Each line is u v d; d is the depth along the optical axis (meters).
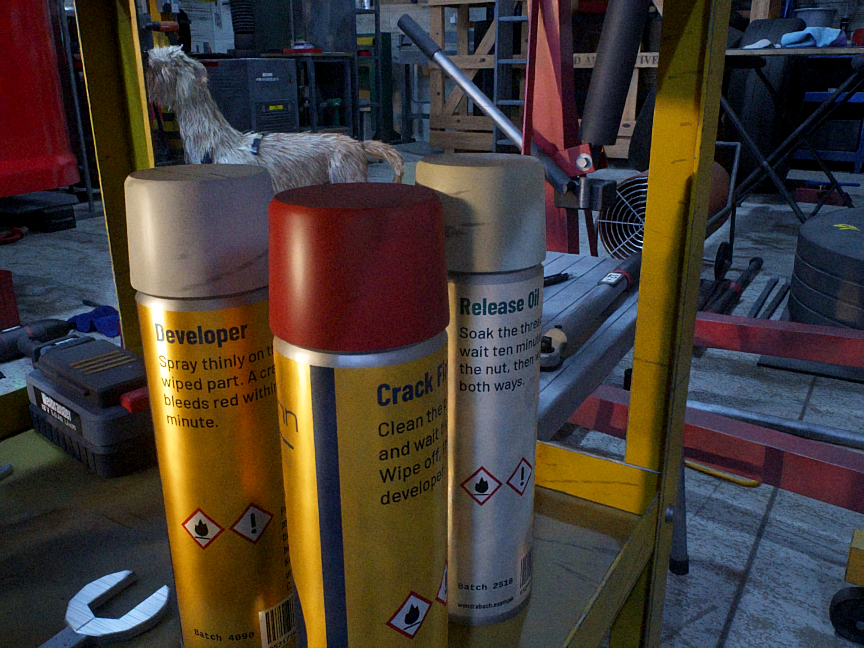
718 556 1.258
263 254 0.321
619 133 5.718
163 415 0.333
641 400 0.481
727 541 1.298
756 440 1.251
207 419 0.327
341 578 0.279
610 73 1.508
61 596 0.430
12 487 0.542
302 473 0.273
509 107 6.068
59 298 2.695
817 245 2.125
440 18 6.253
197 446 0.331
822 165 3.968
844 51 2.793
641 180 2.685
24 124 2.254
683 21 0.407
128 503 0.521
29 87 2.252
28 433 0.621
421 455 0.272
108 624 0.398
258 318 0.325
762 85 4.217
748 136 3.021
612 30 1.483
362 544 0.273
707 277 2.888
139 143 0.665
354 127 5.990
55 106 2.357
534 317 0.364
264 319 0.328
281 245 0.250
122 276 0.690
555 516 0.502
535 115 1.618
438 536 0.292
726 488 1.459
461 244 0.340
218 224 0.304
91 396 0.550
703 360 2.085
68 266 3.128
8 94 2.196
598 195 1.583
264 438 0.341
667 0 0.408
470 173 0.331
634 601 0.525
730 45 4.441
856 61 2.682
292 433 0.271
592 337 0.799
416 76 7.910
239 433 0.333
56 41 4.392
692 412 1.352
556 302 0.921
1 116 2.186
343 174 2.740
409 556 0.281
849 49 2.783
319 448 0.264
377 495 0.268
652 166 0.437
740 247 3.349
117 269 0.685
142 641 0.396
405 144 7.787
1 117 2.186
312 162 2.708
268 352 0.333
